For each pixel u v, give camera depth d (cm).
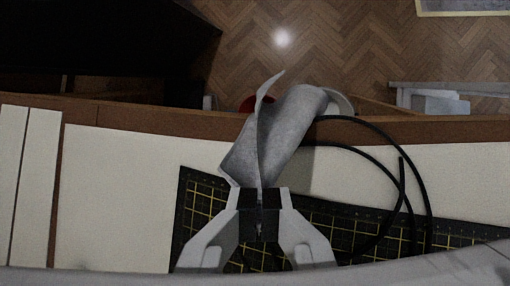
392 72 91.3
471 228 15.0
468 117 18.6
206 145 21.4
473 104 81.2
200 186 20.5
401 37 93.1
